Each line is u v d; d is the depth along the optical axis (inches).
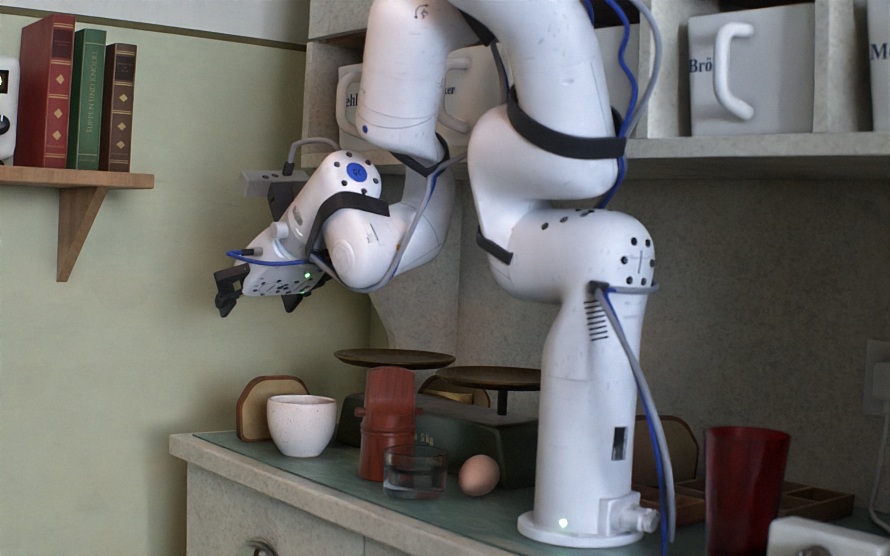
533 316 67.12
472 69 55.86
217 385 73.86
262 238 53.88
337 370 79.70
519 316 68.05
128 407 69.95
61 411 67.14
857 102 40.21
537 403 66.73
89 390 68.25
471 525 45.15
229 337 74.25
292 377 61.60
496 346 69.58
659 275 59.75
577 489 42.88
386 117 45.96
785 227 53.64
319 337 78.64
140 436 70.55
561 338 43.15
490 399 69.93
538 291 44.86
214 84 72.55
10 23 63.74
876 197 49.75
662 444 38.09
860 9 40.19
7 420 64.97
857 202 50.53
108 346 68.93
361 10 61.19
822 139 39.14
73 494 67.80
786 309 53.53
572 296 42.77
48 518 66.80
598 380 42.69
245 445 59.32
